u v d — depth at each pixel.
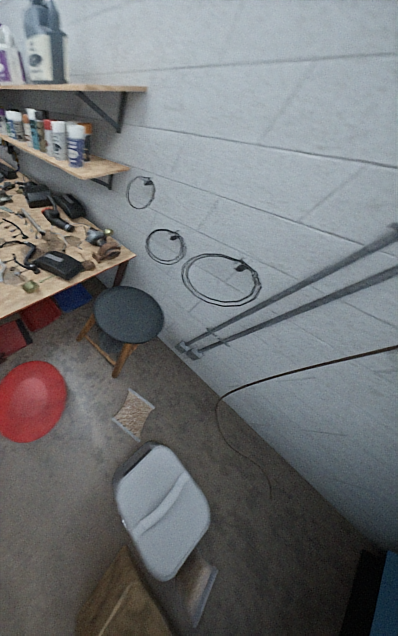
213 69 0.533
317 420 0.750
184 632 0.667
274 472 0.950
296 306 0.631
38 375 0.956
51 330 1.495
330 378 0.647
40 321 1.549
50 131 0.942
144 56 0.659
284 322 0.684
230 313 0.849
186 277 0.962
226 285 0.803
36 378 0.943
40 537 0.805
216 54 0.515
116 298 1.006
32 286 0.901
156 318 0.921
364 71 0.364
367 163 0.406
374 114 0.375
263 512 0.859
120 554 0.767
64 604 0.701
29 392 0.897
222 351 0.993
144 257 1.161
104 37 0.742
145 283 1.278
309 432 0.802
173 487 0.799
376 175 0.404
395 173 0.386
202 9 0.498
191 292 0.920
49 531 0.816
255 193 0.583
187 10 0.521
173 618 0.684
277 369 0.789
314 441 0.802
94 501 0.877
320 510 0.865
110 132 0.932
